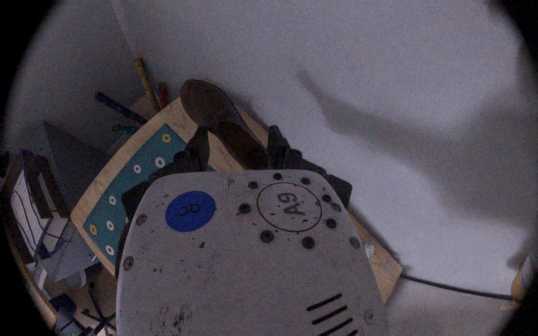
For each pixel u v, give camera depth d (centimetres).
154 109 84.9
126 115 67.2
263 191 6.7
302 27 13.5
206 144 12.7
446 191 14.9
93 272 52.5
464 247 16.4
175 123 27.5
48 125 25.0
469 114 7.9
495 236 9.7
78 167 38.7
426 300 31.1
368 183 26.6
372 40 10.4
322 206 6.5
